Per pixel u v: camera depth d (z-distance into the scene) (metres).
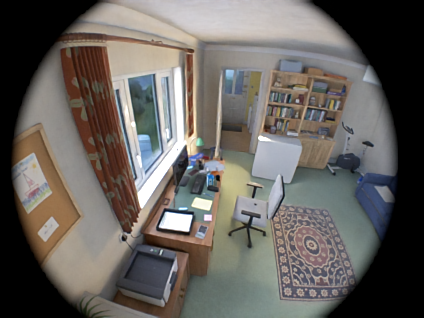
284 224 2.602
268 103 3.799
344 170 3.975
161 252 1.358
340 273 1.880
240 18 1.177
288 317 1.531
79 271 0.883
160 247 1.627
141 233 1.577
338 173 3.855
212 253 2.198
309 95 3.305
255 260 2.117
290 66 3.093
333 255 2.112
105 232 1.122
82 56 0.664
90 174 0.947
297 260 2.090
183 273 1.431
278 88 3.374
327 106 3.373
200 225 1.672
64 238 0.766
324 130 3.689
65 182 0.762
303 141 3.694
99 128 0.853
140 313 0.829
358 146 3.893
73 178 0.827
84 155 0.887
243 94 6.046
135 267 1.274
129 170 1.203
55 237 0.718
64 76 0.630
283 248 2.249
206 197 2.029
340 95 3.185
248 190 3.293
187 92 2.385
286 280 1.878
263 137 3.314
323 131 3.704
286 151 3.169
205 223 1.710
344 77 2.957
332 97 3.437
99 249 1.066
